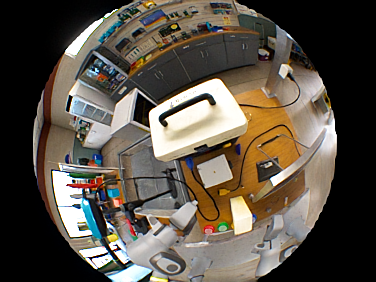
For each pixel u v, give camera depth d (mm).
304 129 618
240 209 265
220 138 258
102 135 2126
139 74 1055
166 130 315
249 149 414
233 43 696
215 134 250
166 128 316
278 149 339
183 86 1643
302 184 201
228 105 247
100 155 2618
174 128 303
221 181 354
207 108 271
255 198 288
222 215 399
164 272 69
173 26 615
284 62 111
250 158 405
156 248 140
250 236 289
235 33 482
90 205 195
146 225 398
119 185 1635
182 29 703
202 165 397
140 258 94
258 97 419
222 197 425
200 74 1357
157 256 115
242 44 671
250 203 355
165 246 155
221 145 375
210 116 263
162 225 205
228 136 258
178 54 911
